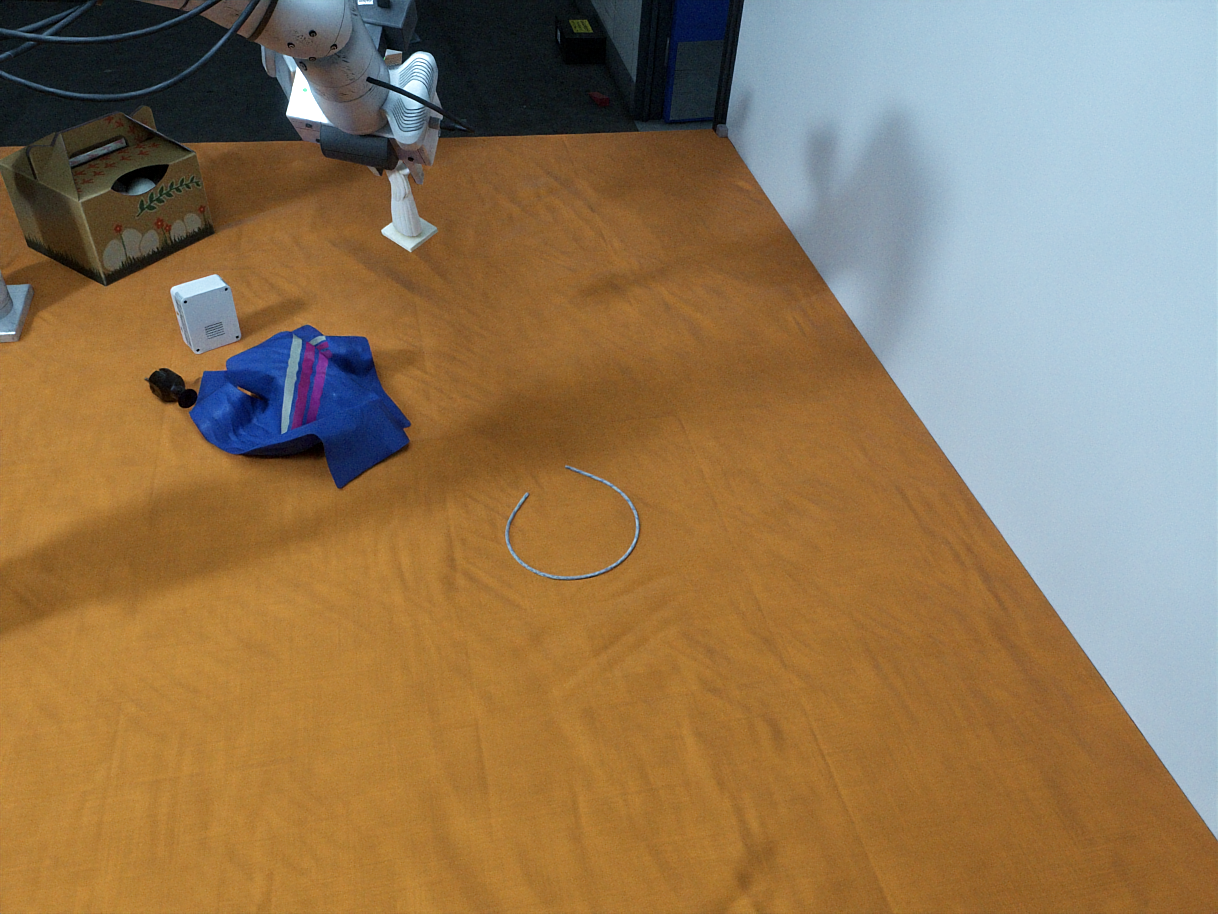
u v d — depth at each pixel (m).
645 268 1.625
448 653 1.042
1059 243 1.075
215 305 1.356
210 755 0.943
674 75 3.790
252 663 1.019
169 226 1.529
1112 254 1.001
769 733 0.998
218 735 0.959
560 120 3.878
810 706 1.024
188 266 1.534
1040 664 1.085
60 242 1.480
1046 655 1.095
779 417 1.365
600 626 1.080
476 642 1.054
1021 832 0.941
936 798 0.960
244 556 1.122
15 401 1.285
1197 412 0.918
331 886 0.861
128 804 0.904
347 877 0.868
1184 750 0.976
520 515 1.195
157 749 0.945
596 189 1.808
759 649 1.072
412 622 1.068
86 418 1.271
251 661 1.021
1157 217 0.941
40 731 0.951
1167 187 0.927
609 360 1.436
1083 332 1.051
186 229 1.557
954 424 1.300
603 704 1.009
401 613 1.076
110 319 1.424
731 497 1.242
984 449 1.241
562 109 3.951
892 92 1.375
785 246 1.703
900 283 1.398
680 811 0.931
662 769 0.960
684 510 1.220
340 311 1.478
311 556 1.127
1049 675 1.075
